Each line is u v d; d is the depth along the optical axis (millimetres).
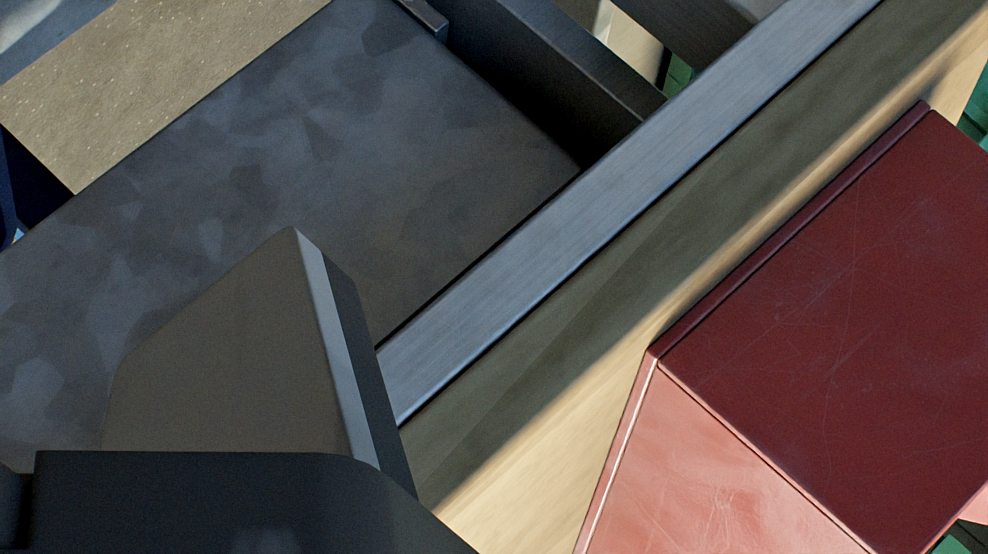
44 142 1934
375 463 147
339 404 150
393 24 653
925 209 551
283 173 623
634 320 509
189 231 611
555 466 532
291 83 639
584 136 651
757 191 530
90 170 2035
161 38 1971
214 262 607
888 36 557
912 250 544
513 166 632
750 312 529
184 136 626
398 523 109
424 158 630
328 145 629
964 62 583
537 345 503
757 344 525
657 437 542
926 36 558
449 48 677
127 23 1907
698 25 602
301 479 108
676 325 525
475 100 642
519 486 517
